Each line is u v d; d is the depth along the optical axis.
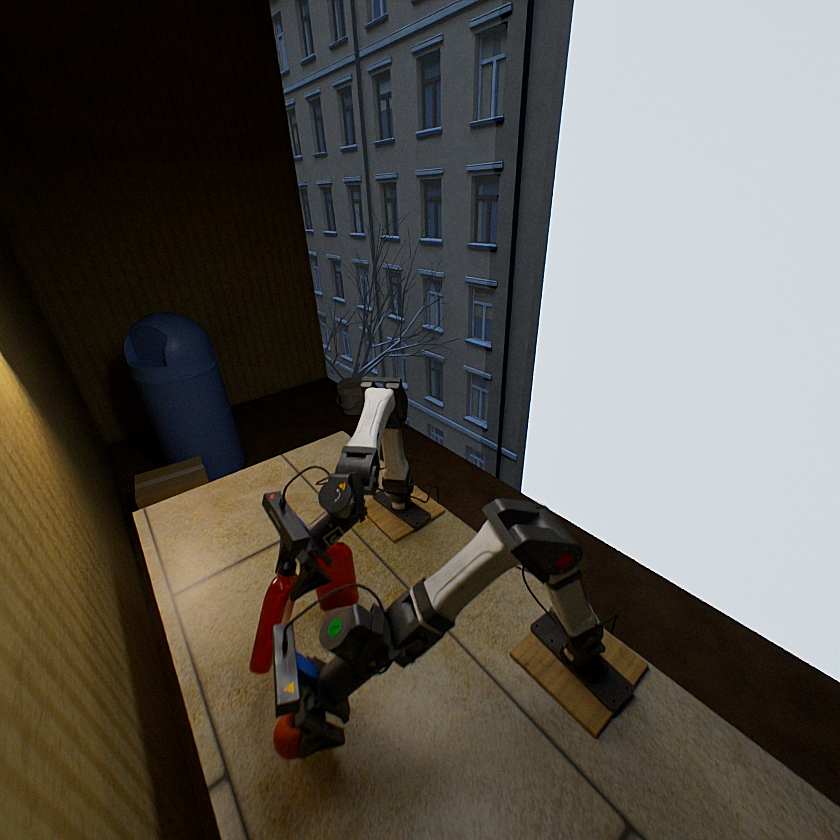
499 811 0.641
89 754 0.662
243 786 0.680
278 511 0.681
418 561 1.077
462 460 2.795
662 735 0.721
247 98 2.948
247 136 3.027
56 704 0.621
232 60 2.823
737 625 1.693
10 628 0.579
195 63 2.710
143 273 2.924
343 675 0.615
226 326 3.394
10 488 0.804
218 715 0.775
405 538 1.150
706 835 0.611
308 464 1.487
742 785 0.659
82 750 0.644
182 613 0.969
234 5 2.732
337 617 0.605
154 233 2.884
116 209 2.716
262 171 3.166
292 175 3.308
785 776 0.667
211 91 2.810
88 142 2.530
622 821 0.627
